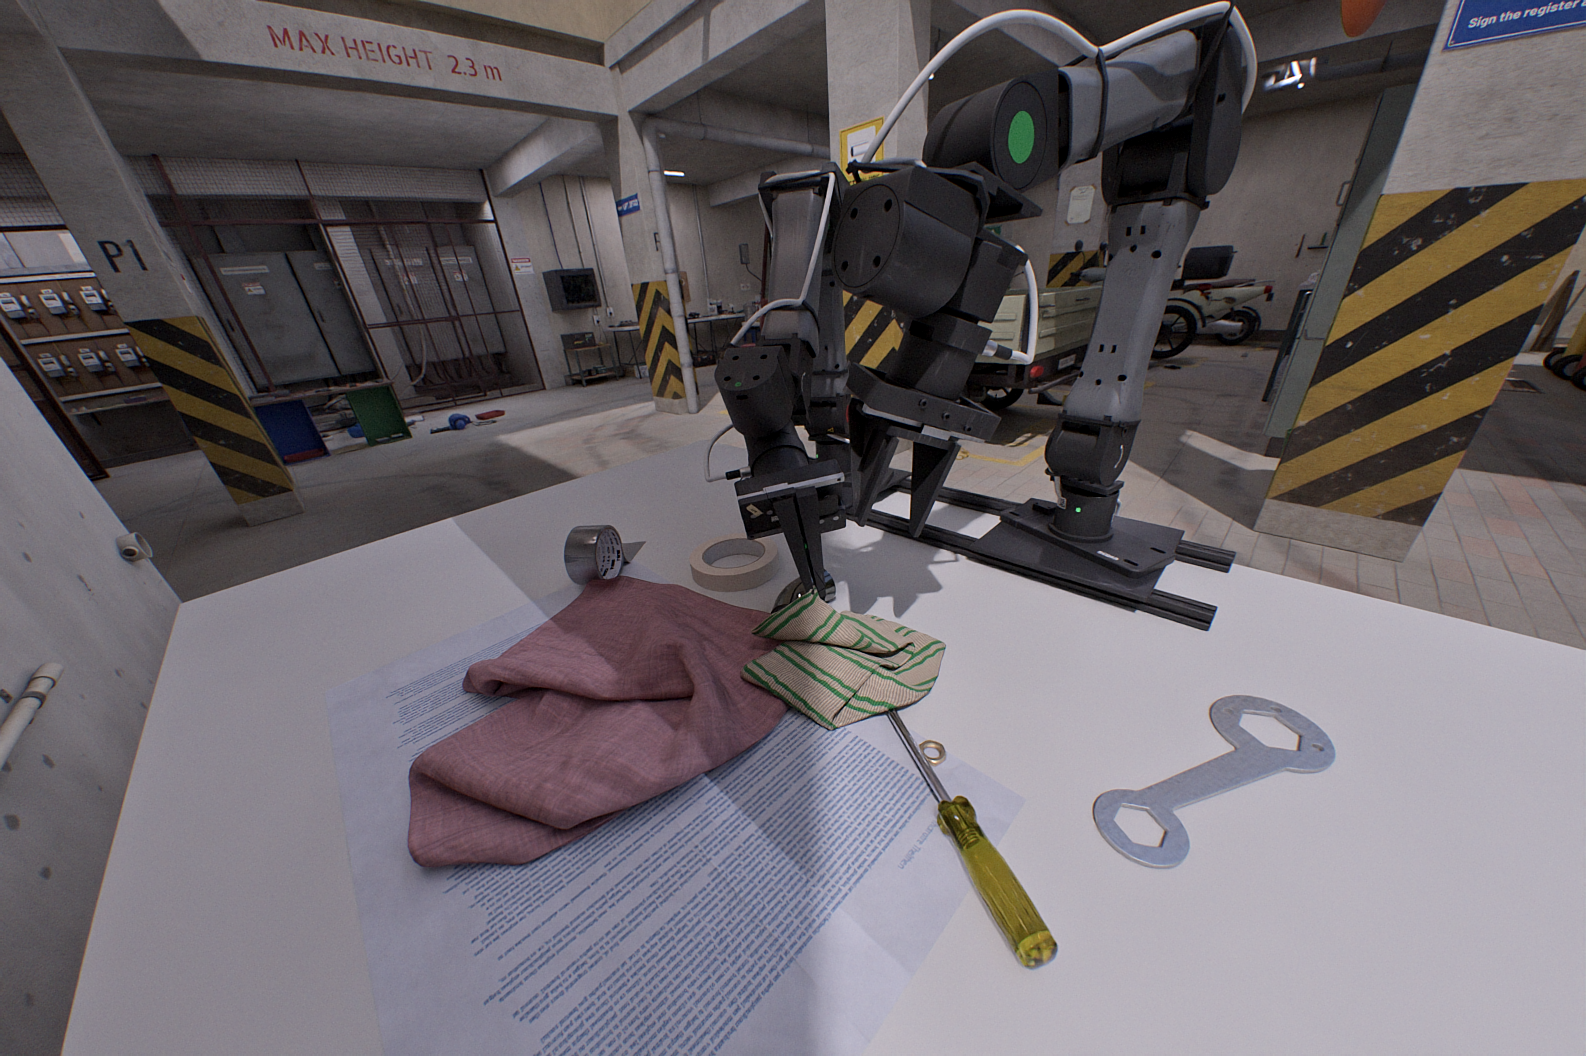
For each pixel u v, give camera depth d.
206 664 0.531
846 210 0.291
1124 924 0.261
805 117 4.992
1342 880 0.268
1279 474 1.902
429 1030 0.240
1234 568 0.555
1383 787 0.314
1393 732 0.349
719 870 0.303
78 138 2.138
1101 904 0.270
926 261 0.275
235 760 0.405
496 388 7.443
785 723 0.404
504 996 0.251
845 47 2.424
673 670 0.411
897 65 2.294
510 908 0.290
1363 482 1.740
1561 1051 0.198
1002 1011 0.233
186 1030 0.242
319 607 0.626
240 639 0.572
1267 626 0.464
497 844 0.311
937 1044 0.224
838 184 0.527
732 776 0.363
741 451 1.109
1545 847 0.271
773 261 0.544
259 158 4.656
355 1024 0.243
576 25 3.443
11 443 0.830
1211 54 0.337
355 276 5.369
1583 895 0.247
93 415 5.302
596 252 7.076
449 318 5.997
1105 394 0.482
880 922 0.271
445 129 4.528
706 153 6.157
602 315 7.427
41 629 0.698
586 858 0.315
